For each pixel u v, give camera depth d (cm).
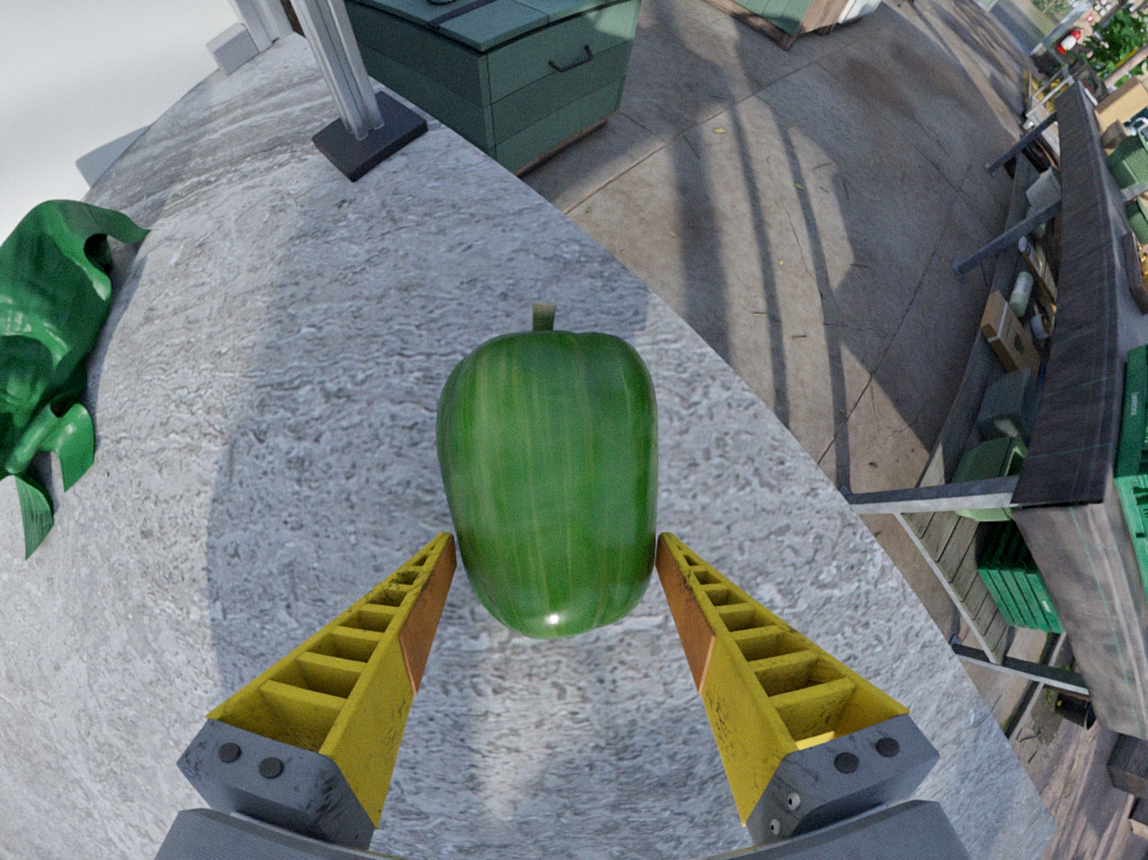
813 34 152.6
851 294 118.2
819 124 133.8
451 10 61.3
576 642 19.1
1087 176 54.9
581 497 12.9
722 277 114.8
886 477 108.4
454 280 21.8
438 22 60.0
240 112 23.7
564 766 17.8
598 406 13.4
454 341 21.2
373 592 10.7
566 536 12.8
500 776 17.4
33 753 11.8
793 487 21.1
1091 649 36.3
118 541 17.4
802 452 21.5
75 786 12.2
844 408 110.9
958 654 94.3
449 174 23.0
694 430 21.3
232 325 20.5
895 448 110.3
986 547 80.1
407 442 20.2
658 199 118.2
